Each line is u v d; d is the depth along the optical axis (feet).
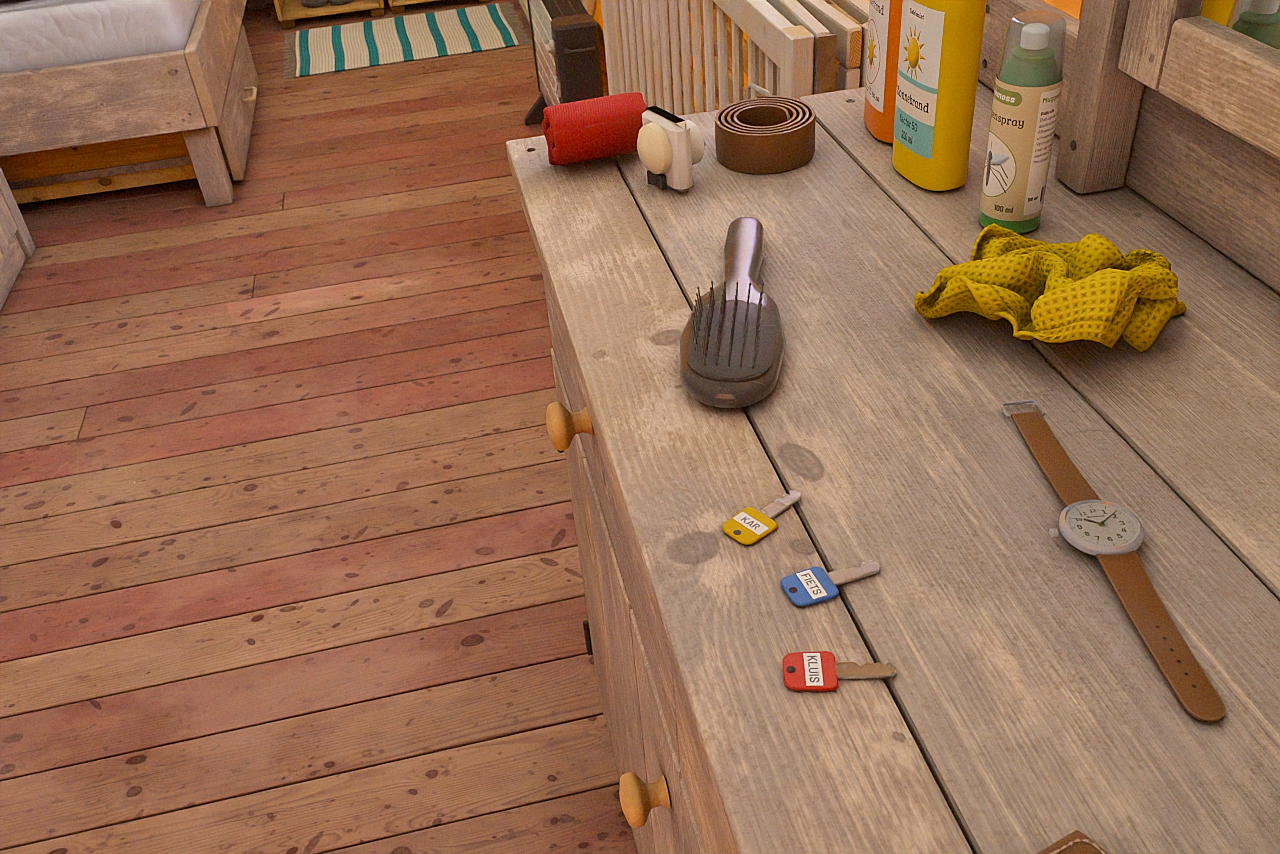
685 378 2.231
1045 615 1.735
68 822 4.916
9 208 9.180
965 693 1.626
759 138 3.033
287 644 5.676
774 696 1.643
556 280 2.692
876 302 2.514
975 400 2.193
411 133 11.128
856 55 4.088
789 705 1.628
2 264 8.916
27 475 6.982
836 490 2.006
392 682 5.426
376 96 12.047
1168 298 2.203
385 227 9.463
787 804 1.497
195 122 9.483
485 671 5.441
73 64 9.088
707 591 1.825
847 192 2.974
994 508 1.939
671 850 2.899
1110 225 2.725
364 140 11.062
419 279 8.682
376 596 5.907
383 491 6.612
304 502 6.579
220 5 10.815
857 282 2.591
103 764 5.154
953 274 2.389
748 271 2.542
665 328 2.485
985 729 1.574
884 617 1.754
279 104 12.049
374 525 6.371
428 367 7.666
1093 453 2.039
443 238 9.224
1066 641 1.691
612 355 2.411
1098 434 2.082
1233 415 2.098
